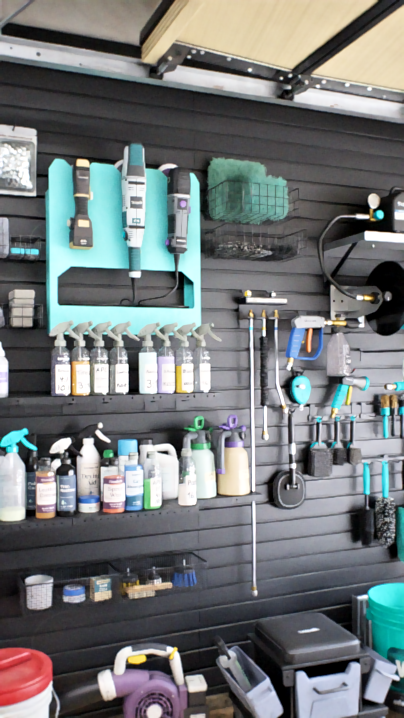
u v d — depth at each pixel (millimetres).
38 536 2411
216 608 2670
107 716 2498
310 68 2219
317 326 2726
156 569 2412
